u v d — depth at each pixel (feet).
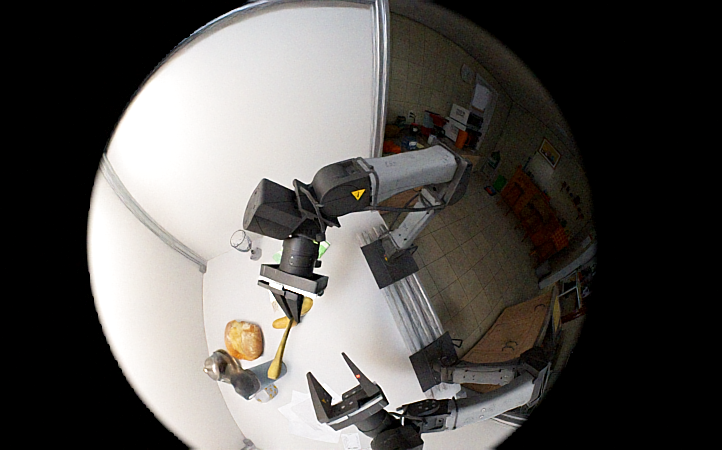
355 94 1.014
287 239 0.691
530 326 1.110
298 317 0.827
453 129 3.753
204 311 1.644
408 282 1.811
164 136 0.402
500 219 5.613
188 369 0.688
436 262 4.747
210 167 1.047
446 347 1.217
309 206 0.597
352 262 2.038
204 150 0.862
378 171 0.557
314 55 0.548
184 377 0.523
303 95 0.898
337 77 0.811
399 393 1.094
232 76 0.432
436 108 3.500
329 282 1.913
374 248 1.958
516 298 3.314
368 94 1.033
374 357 1.400
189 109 0.421
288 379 1.253
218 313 1.657
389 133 3.593
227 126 0.823
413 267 1.790
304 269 0.697
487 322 3.270
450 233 5.316
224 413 0.615
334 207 0.638
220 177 1.209
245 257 2.150
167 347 0.567
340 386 1.219
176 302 1.119
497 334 2.274
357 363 1.375
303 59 0.561
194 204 1.239
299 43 0.391
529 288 3.260
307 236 0.699
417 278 1.732
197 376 0.753
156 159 0.483
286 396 1.109
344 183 0.543
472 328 3.329
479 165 7.427
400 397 1.057
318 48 0.486
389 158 0.613
